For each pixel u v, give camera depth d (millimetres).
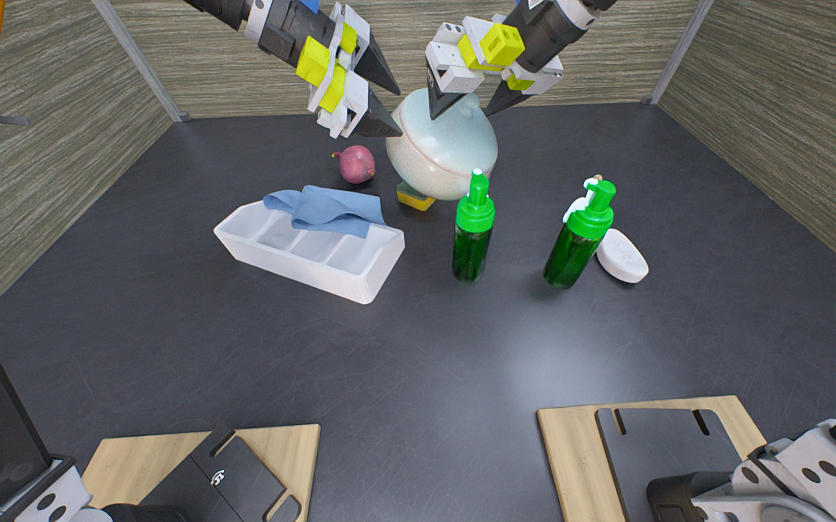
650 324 414
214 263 489
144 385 368
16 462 136
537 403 351
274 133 754
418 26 685
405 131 359
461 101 374
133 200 592
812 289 448
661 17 700
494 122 780
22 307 439
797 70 529
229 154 694
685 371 373
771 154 575
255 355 391
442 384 366
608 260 459
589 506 282
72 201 553
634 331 407
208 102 782
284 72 740
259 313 430
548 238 518
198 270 480
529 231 529
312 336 407
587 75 787
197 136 748
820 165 506
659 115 797
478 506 293
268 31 255
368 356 388
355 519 287
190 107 788
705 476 235
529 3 245
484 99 818
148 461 308
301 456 310
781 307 429
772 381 364
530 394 357
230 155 692
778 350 389
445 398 355
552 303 436
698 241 510
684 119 756
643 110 816
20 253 478
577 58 755
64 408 352
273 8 251
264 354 391
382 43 706
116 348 398
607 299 440
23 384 370
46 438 333
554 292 448
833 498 144
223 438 312
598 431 321
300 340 403
